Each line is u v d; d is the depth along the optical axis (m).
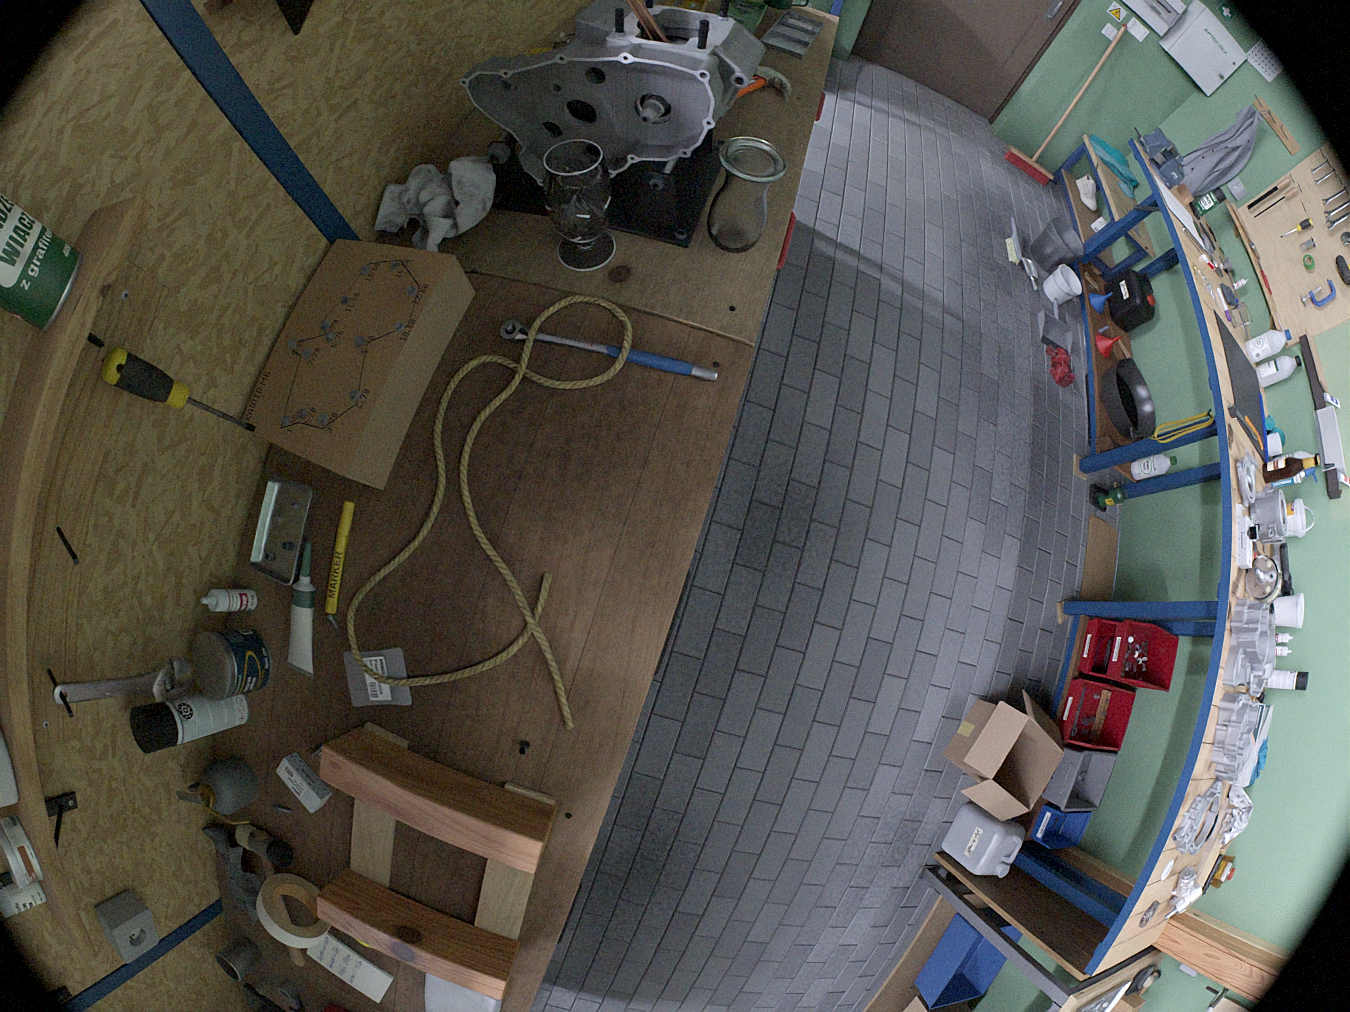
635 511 0.513
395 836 0.451
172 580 0.368
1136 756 0.985
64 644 0.186
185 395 0.283
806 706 1.325
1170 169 0.664
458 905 0.441
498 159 0.475
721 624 1.349
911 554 1.395
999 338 1.525
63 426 0.170
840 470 1.419
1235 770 0.381
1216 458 0.911
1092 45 0.758
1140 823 0.814
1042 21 0.881
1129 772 0.984
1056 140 1.495
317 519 0.498
